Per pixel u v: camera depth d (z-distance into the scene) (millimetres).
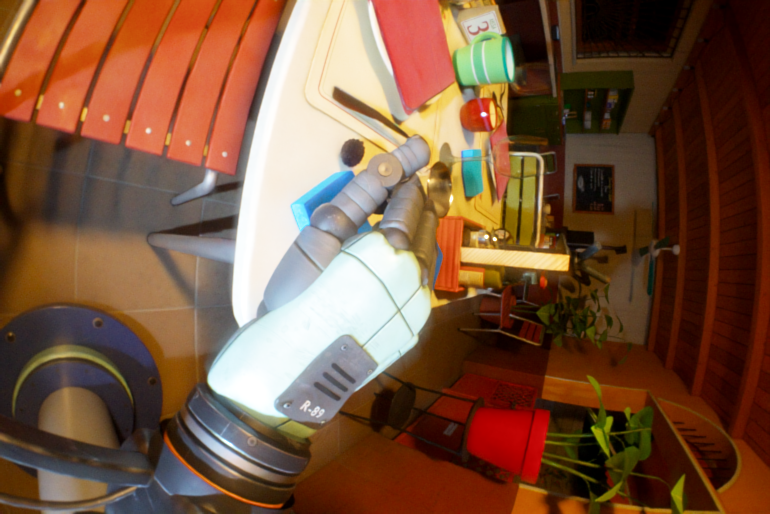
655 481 1718
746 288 1555
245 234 186
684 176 2799
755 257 1470
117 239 451
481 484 1141
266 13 381
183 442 63
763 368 1211
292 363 88
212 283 706
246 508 61
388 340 121
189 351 632
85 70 160
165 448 58
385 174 122
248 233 186
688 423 1707
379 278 107
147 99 248
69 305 325
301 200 214
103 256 420
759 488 764
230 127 377
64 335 305
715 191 2041
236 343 87
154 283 545
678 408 1834
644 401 2192
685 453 1239
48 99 128
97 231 403
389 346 123
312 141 230
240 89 378
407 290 120
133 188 478
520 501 1026
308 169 231
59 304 306
